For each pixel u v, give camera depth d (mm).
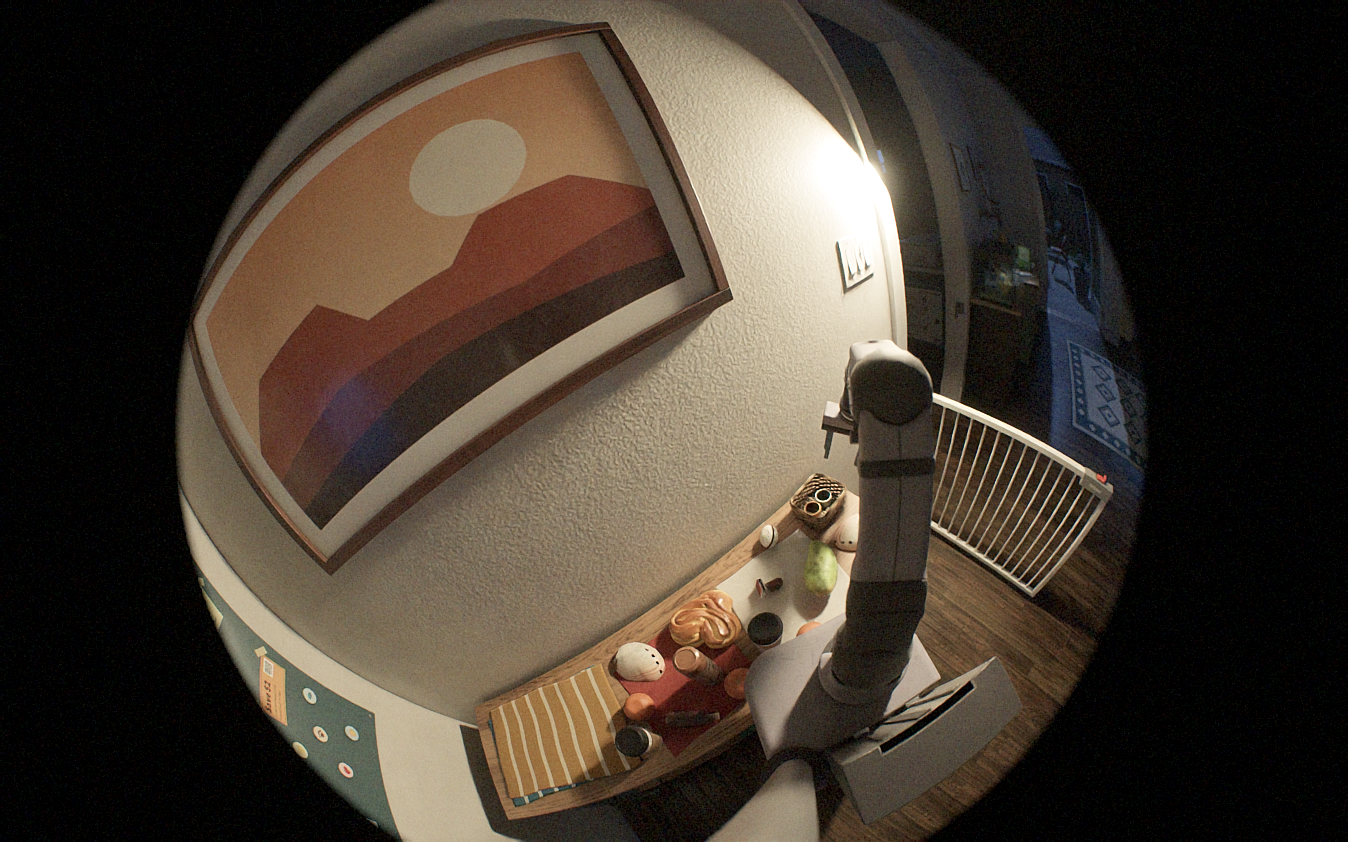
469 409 395
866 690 263
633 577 678
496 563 506
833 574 568
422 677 497
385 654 431
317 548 307
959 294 1282
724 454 668
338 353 271
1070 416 991
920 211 2743
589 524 571
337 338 264
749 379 628
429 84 167
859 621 245
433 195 265
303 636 298
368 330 287
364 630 394
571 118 297
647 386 528
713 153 417
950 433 1580
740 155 437
